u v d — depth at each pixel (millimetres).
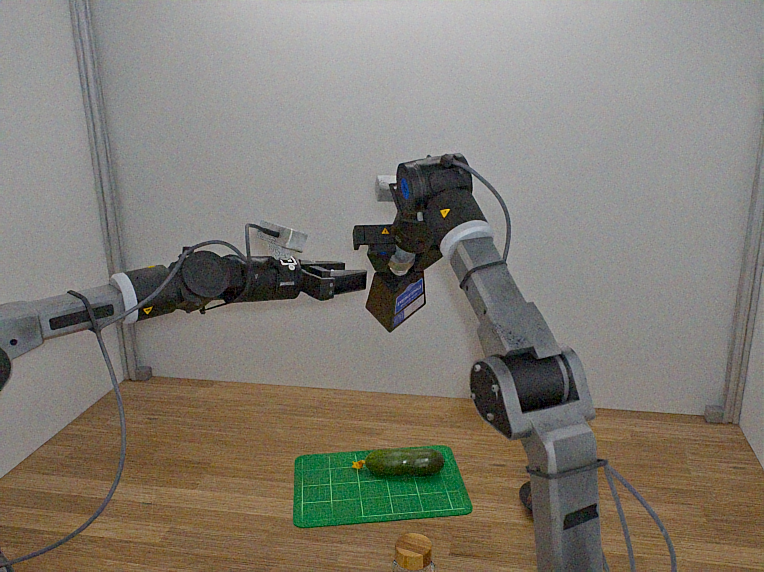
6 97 1266
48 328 731
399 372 1573
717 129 1297
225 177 1509
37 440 1388
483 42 1327
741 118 1284
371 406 1535
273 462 1329
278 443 1394
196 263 822
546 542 632
